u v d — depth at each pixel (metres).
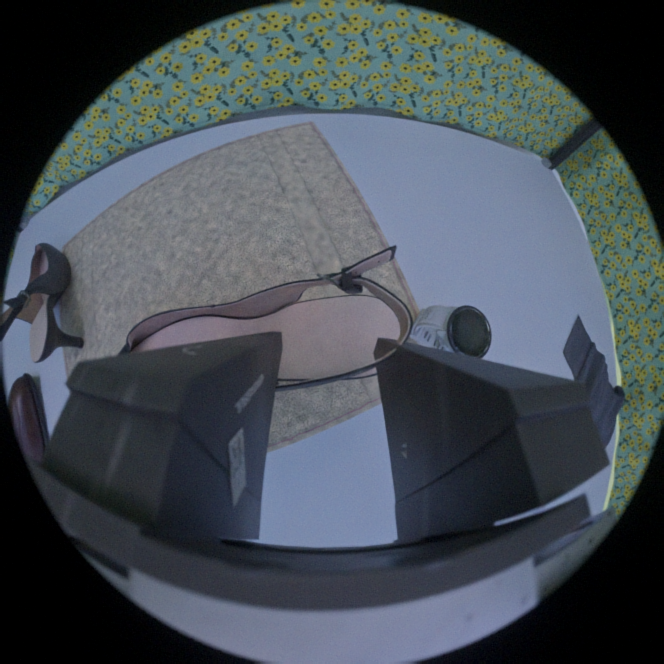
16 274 0.167
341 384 0.211
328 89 0.233
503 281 0.255
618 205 0.213
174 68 0.130
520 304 0.254
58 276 0.155
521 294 0.257
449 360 0.059
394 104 0.274
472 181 0.278
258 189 0.231
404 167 0.264
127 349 0.161
